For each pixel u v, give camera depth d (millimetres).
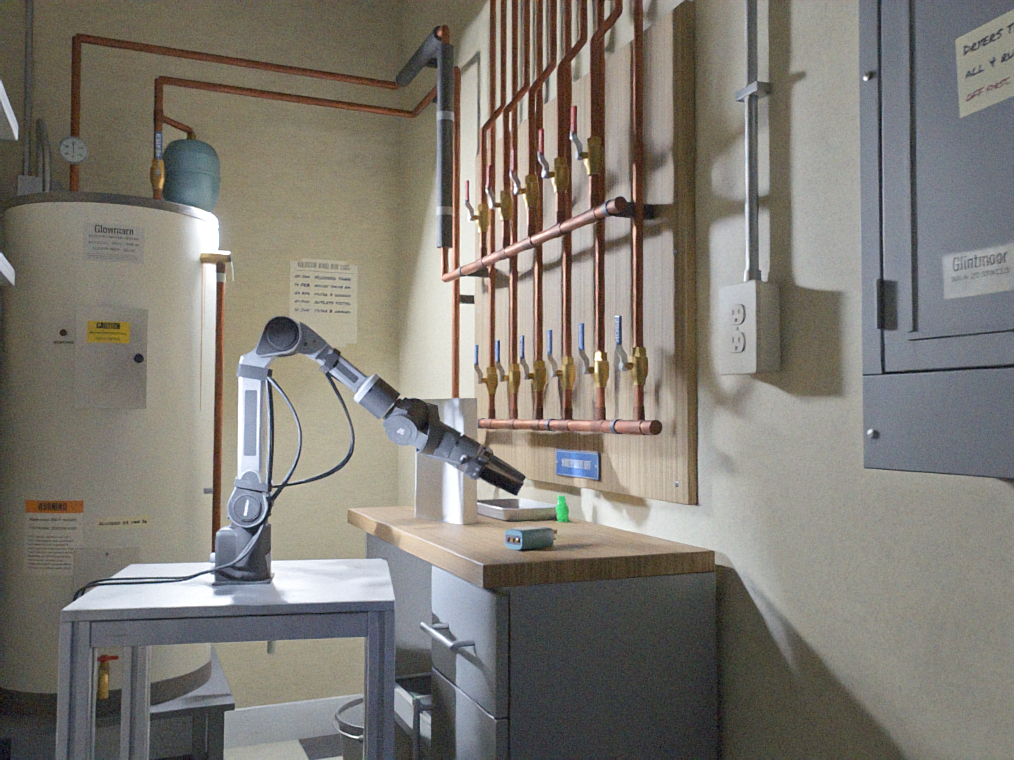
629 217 1504
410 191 2900
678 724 1304
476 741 1263
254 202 2830
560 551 1320
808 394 1189
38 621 2097
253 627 1305
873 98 934
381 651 1337
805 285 1198
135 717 1606
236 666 2758
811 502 1180
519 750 1209
